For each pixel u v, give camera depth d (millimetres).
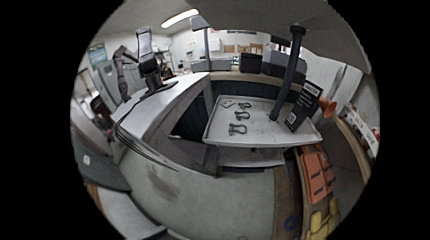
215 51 1978
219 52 1999
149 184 506
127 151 756
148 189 445
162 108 111
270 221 260
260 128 283
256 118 324
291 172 554
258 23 106
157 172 681
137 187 380
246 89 462
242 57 350
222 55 2075
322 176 157
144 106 131
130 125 80
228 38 1599
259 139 248
